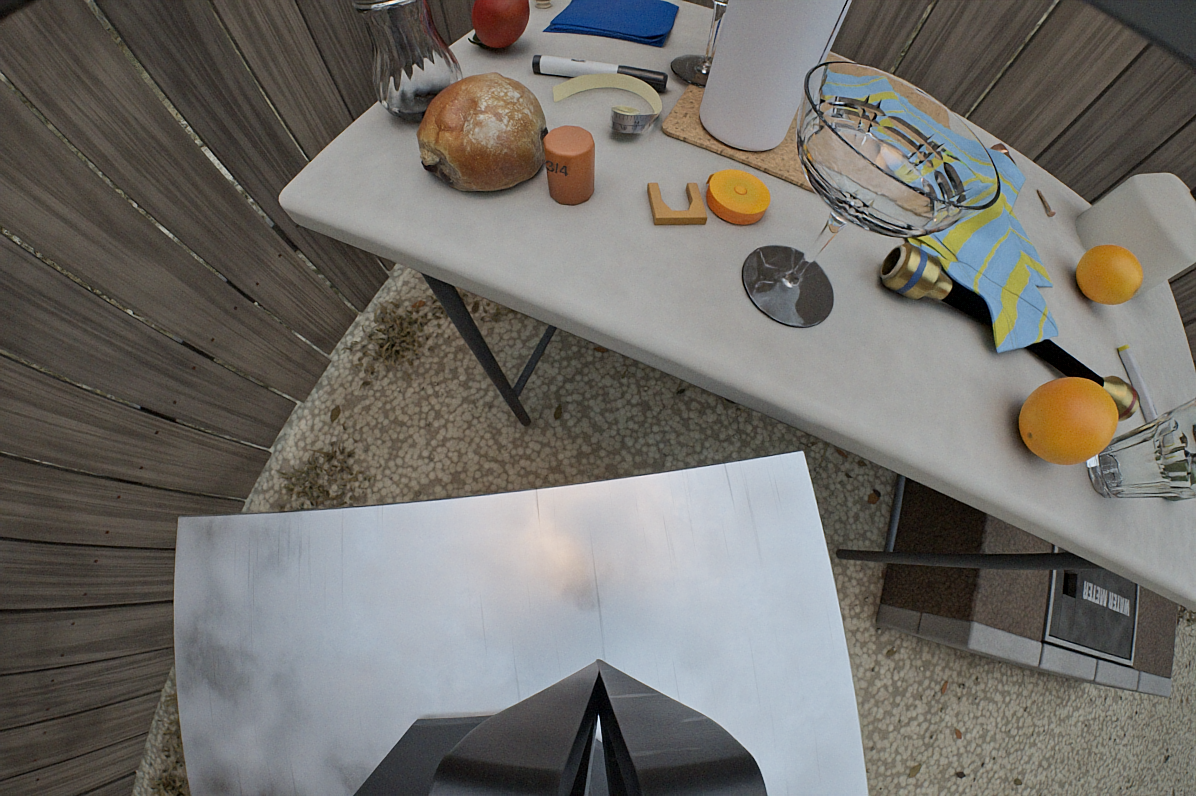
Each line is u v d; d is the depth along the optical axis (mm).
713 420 1007
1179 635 836
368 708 182
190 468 617
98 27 219
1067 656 563
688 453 971
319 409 926
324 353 980
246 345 674
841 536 925
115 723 449
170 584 606
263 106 503
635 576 224
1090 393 186
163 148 383
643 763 50
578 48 357
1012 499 223
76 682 373
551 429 964
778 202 293
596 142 300
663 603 220
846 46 468
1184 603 217
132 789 461
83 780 340
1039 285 297
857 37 450
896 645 834
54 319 312
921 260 239
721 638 215
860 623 851
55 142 237
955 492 240
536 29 369
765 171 303
